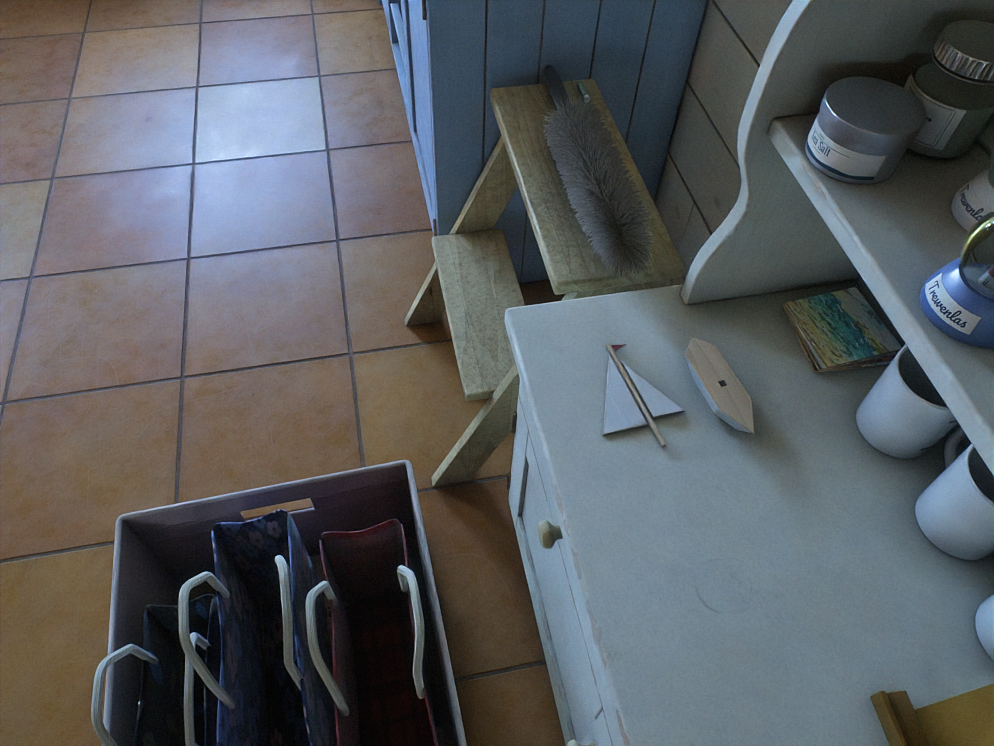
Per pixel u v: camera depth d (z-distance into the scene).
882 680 0.624
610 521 0.702
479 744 1.093
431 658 1.153
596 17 1.159
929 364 0.513
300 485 1.038
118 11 2.246
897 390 0.696
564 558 0.834
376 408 1.433
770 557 0.685
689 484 0.728
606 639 0.638
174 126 1.927
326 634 1.107
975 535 0.651
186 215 1.733
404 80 1.871
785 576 0.675
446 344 1.529
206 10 2.262
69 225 1.704
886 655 0.636
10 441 1.370
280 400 1.438
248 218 1.732
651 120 1.342
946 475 0.668
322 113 1.977
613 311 0.856
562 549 0.838
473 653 1.169
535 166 1.064
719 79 1.184
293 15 2.259
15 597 1.202
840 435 0.765
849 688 0.619
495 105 1.150
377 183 1.816
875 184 0.609
